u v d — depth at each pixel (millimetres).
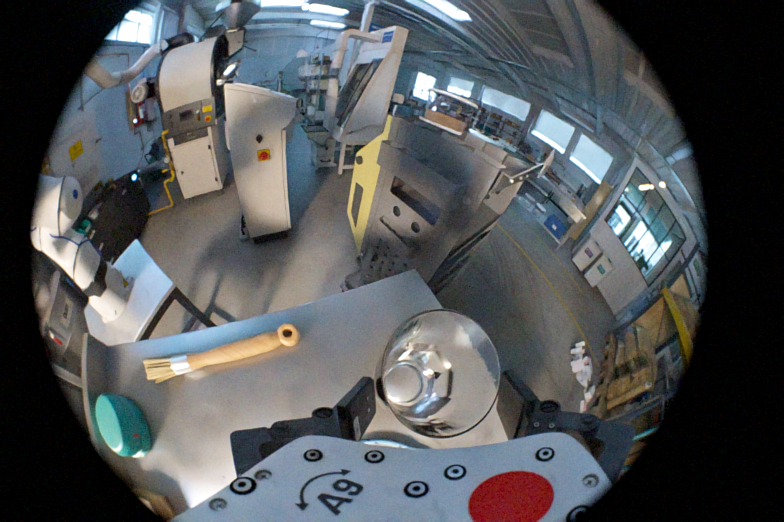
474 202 384
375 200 653
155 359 90
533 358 1052
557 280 1821
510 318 1301
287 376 144
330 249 1447
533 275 1758
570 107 2978
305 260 1333
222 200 1596
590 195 3692
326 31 4166
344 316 199
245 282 1106
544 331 1244
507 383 70
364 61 1529
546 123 4377
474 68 5394
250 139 788
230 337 152
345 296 216
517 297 1476
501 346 1116
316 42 4457
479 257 1742
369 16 1303
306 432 58
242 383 126
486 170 332
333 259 1389
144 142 1227
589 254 1970
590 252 1946
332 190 2010
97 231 392
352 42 2341
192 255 1113
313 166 2348
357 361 169
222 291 1016
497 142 3089
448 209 400
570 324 1338
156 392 76
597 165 3090
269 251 1316
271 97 678
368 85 1479
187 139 1003
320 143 2015
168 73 456
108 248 526
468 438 119
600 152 2779
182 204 1444
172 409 75
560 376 916
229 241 1290
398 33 1067
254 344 142
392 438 120
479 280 1529
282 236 1412
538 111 4396
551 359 1041
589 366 867
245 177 928
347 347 177
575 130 3360
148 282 295
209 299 951
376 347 182
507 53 2499
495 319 1275
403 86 7432
